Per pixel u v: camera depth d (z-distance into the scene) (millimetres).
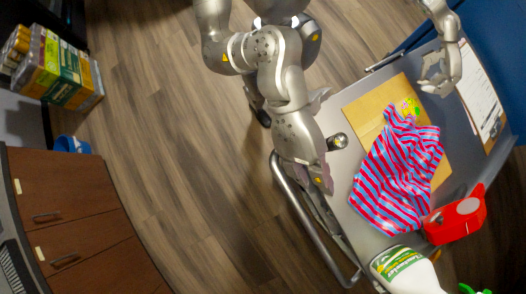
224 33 330
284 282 1201
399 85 439
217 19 300
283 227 1240
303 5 447
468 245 1207
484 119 433
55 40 834
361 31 1382
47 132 1233
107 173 1157
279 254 1222
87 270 622
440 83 356
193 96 1321
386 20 1399
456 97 444
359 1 1415
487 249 1193
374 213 408
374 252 404
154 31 1378
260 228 1239
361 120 429
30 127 1034
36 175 580
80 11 1195
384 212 397
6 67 514
